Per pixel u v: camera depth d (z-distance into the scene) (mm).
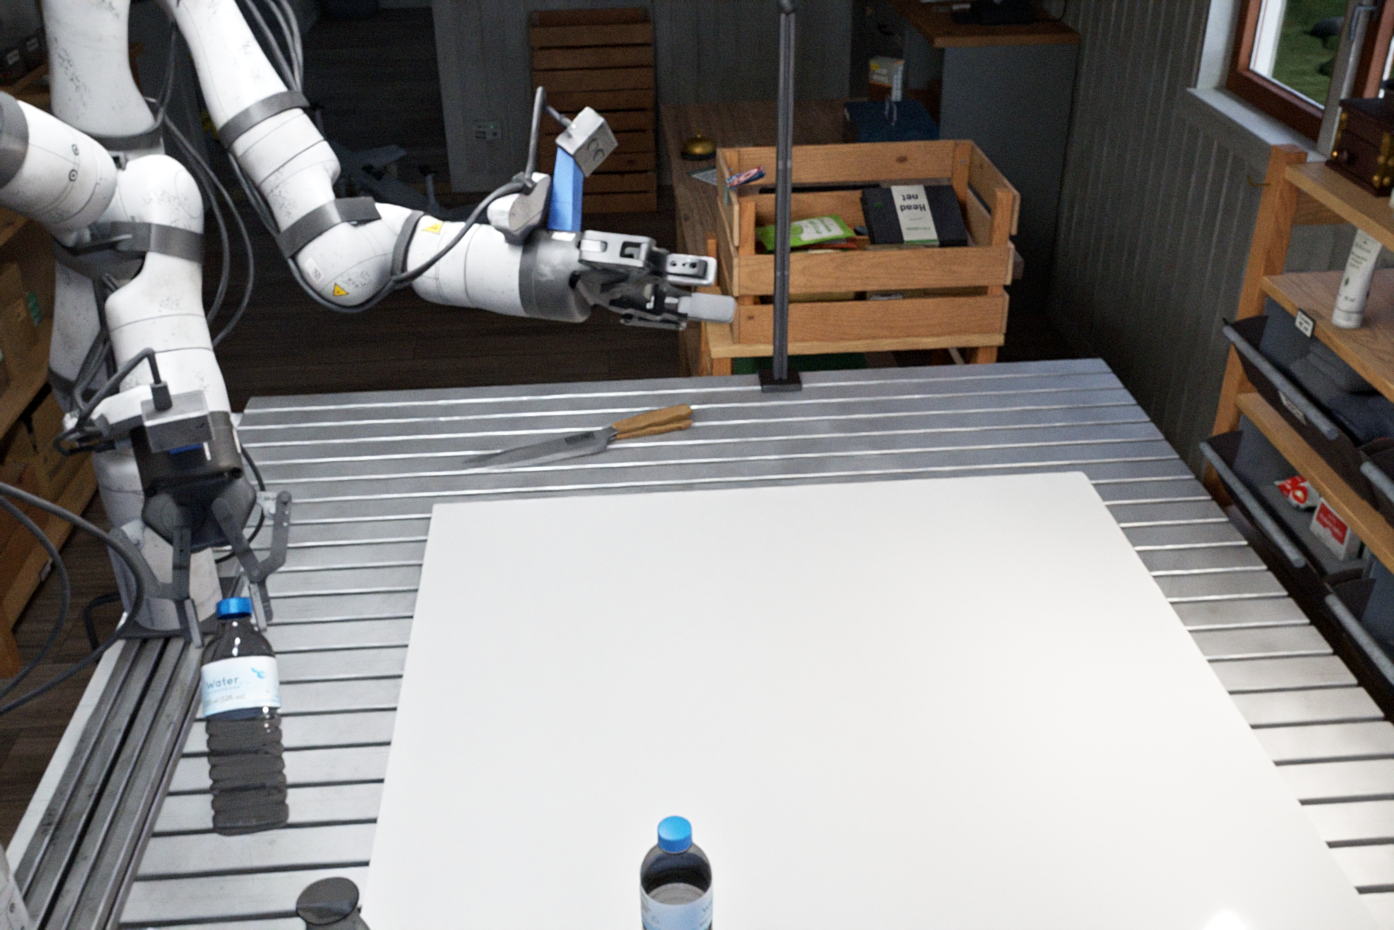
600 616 1510
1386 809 1236
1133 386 3724
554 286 1087
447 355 4211
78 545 3292
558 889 1165
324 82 7251
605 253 1042
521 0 5249
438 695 1394
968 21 4083
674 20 5327
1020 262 2534
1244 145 2996
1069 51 3996
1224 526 1656
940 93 4335
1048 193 4214
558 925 1131
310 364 4170
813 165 2390
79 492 3297
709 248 2405
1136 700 1370
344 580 1584
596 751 1317
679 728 1344
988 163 2271
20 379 3047
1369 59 2629
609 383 2027
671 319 1137
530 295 1098
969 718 1350
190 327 1014
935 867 1180
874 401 1962
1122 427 1881
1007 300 2217
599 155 1155
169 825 1242
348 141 6273
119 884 1160
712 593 1545
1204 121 3189
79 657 2905
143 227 995
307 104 1152
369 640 1482
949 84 4021
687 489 1753
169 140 5035
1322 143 2775
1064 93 4059
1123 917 1129
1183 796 1251
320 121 5479
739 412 1939
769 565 1593
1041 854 1191
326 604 1542
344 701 1392
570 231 1108
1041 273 4349
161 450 895
